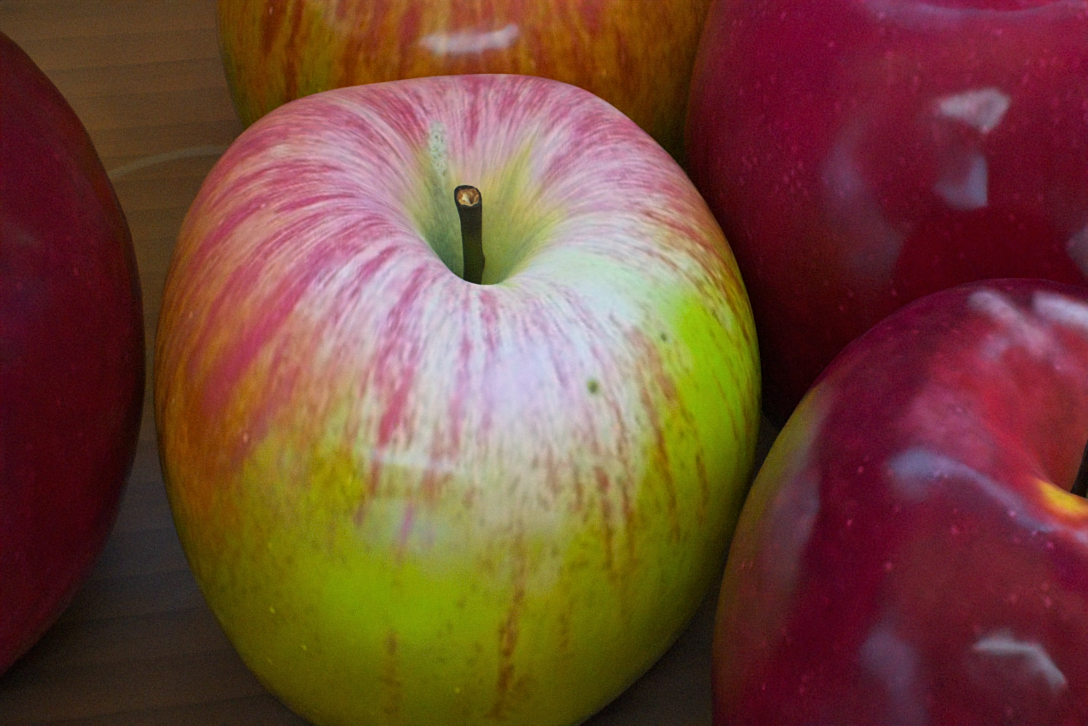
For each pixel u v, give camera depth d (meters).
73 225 0.395
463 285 0.394
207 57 0.535
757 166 0.418
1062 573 0.347
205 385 0.389
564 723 0.401
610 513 0.384
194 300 0.395
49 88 0.411
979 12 0.406
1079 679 0.344
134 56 0.533
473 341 0.385
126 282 0.406
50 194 0.393
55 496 0.393
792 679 0.359
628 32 0.452
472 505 0.379
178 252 0.407
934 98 0.404
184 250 0.404
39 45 0.533
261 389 0.383
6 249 0.384
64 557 0.399
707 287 0.403
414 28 0.447
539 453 0.381
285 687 0.399
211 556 0.394
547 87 0.422
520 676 0.389
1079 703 0.344
